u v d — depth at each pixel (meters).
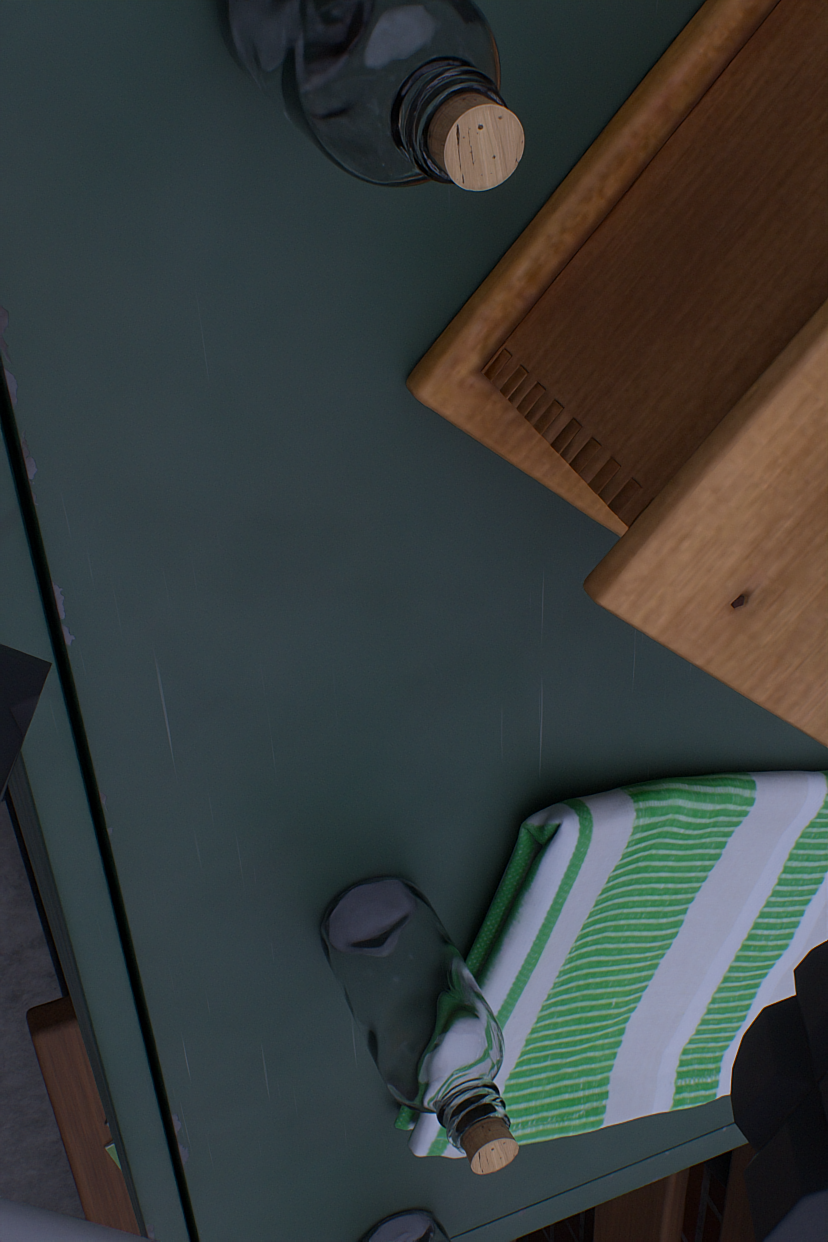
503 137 0.268
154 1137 0.555
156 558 0.413
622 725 0.523
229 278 0.375
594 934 0.559
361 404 0.410
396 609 0.455
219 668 0.442
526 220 0.398
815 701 0.377
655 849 0.545
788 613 0.355
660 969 0.597
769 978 0.631
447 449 0.429
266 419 0.402
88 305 0.365
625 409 0.362
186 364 0.384
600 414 0.367
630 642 0.501
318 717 0.467
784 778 0.559
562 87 0.381
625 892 0.553
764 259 0.348
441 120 0.268
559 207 0.390
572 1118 0.607
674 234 0.373
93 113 0.341
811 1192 0.109
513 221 0.397
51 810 0.451
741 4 0.375
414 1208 0.643
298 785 0.480
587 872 0.523
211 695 0.446
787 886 0.595
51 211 0.349
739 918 0.595
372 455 0.421
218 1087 0.548
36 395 0.373
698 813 0.538
